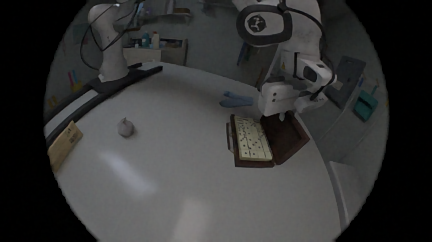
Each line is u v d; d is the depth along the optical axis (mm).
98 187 102
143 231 85
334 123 680
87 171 108
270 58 1499
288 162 287
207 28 1419
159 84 481
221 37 1479
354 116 465
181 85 520
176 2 1143
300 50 130
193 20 1355
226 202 174
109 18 173
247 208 167
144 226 94
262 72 1680
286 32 119
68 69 720
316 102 152
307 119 1217
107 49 261
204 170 224
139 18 1205
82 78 1213
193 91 497
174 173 199
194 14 1283
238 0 175
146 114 308
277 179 234
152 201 138
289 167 271
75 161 100
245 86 743
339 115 625
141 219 102
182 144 264
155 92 419
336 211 117
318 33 94
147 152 216
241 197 187
